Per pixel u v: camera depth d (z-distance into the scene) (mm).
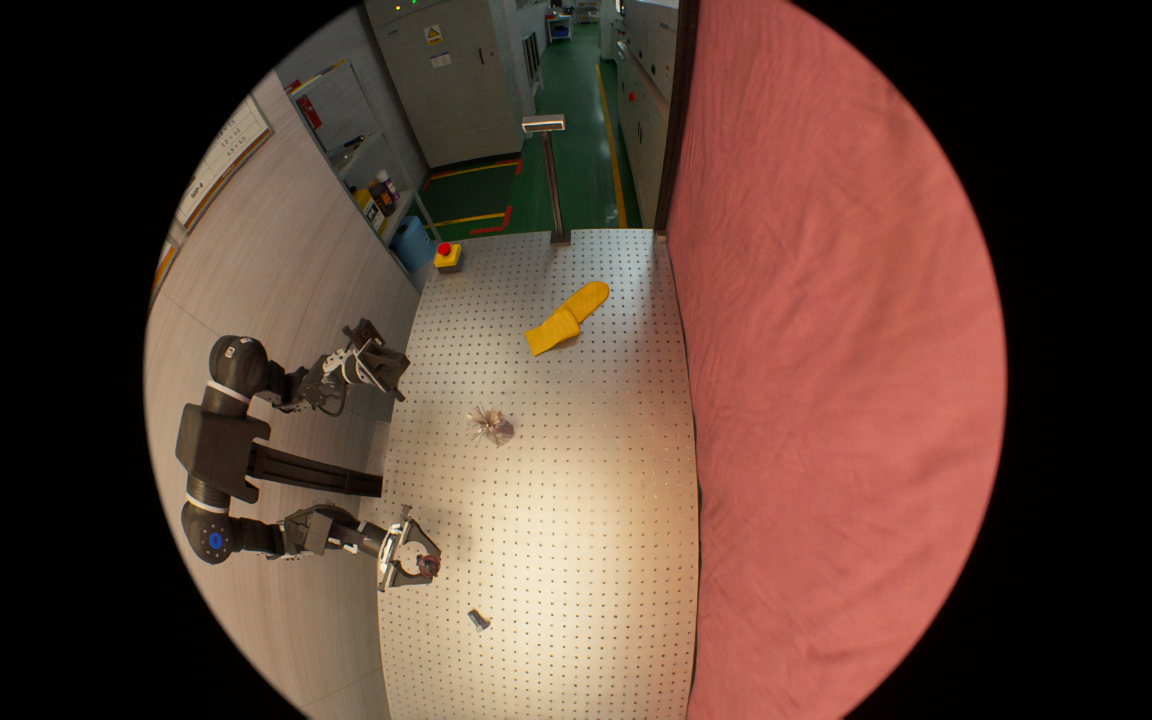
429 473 657
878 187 130
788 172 244
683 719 394
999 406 54
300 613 570
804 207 231
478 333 785
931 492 102
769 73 205
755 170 314
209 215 345
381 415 1236
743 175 349
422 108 1798
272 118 424
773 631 246
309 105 919
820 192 200
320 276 842
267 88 334
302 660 477
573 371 726
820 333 240
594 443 661
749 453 387
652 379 705
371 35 1067
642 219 1792
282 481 428
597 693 446
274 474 416
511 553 583
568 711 429
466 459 665
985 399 66
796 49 143
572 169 2258
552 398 705
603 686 453
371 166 1686
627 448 651
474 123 2019
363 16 857
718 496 507
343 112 1221
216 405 285
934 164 70
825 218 202
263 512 561
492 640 507
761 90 236
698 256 596
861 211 156
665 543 570
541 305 802
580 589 547
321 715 391
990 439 60
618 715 417
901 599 97
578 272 835
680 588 530
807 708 128
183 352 340
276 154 507
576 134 2529
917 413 123
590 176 2200
